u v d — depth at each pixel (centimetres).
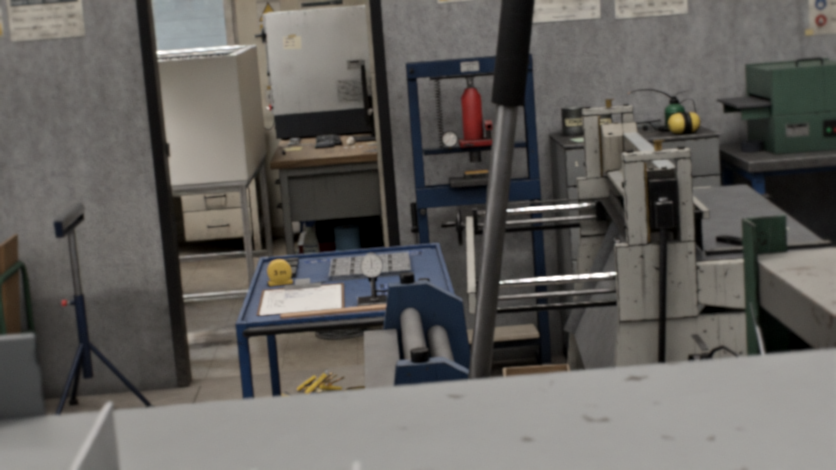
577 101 603.8
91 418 52.0
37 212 602.5
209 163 687.3
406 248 451.4
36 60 592.1
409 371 182.2
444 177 606.9
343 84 826.3
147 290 609.8
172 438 48.8
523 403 49.7
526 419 47.9
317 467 44.7
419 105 601.4
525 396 50.5
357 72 825.5
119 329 612.1
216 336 704.8
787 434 44.4
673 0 598.1
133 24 591.2
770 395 48.4
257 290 407.3
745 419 46.1
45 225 603.5
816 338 99.3
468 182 578.9
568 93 603.0
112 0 589.3
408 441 46.6
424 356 182.3
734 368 52.0
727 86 605.2
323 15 819.4
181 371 616.0
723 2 599.3
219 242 972.8
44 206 602.2
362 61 802.8
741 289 349.3
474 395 51.1
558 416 48.0
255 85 766.4
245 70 719.6
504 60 128.8
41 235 604.1
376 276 375.6
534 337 590.0
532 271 615.1
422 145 604.2
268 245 806.0
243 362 364.5
